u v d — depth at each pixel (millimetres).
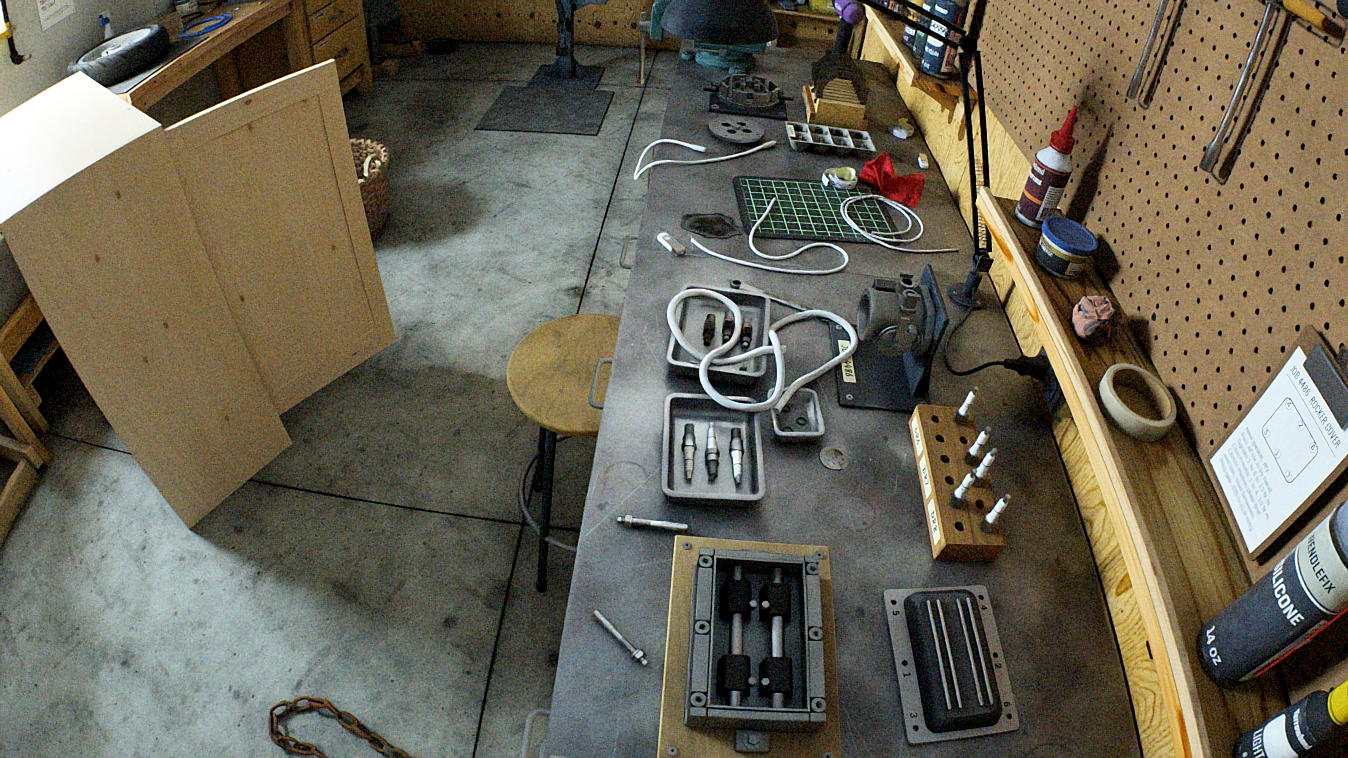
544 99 3644
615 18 4244
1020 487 827
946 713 585
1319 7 360
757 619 651
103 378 1195
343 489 1754
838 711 593
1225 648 386
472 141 3244
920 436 839
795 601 668
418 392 2037
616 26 4286
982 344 1026
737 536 750
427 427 1943
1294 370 421
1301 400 411
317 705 1293
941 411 861
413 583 1584
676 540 719
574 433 1207
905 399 916
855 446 857
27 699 1082
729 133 1427
